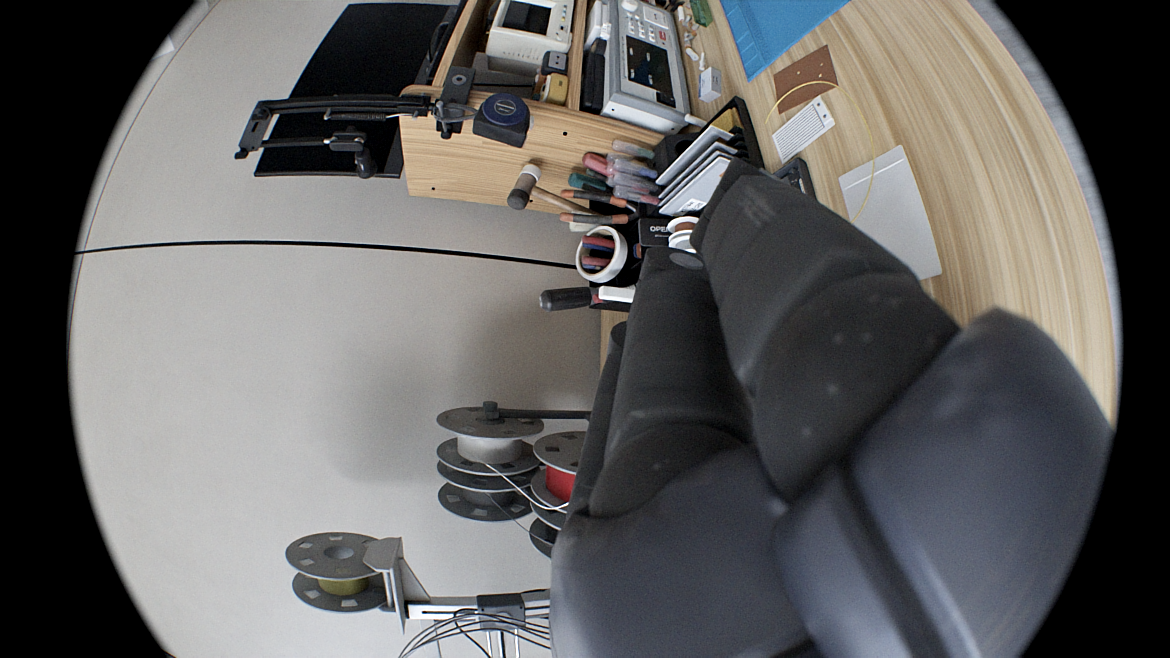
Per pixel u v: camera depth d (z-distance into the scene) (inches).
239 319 23.83
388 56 24.02
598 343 36.72
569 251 36.67
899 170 9.31
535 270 35.18
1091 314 3.02
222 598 18.06
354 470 27.03
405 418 29.38
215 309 22.67
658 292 2.09
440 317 31.47
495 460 24.23
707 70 18.95
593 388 36.02
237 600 18.97
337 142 17.70
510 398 33.02
